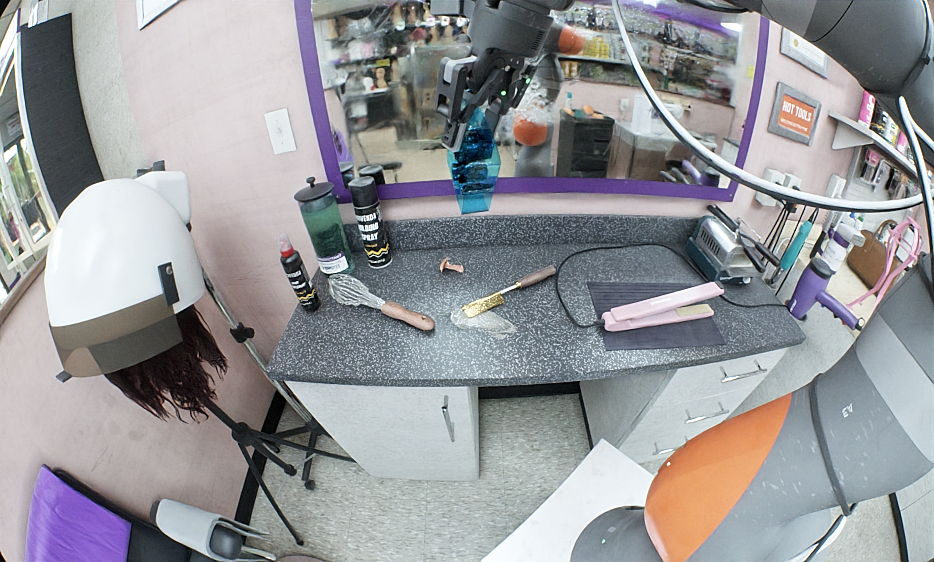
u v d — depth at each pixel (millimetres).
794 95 523
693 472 209
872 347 98
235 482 917
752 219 822
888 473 54
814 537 106
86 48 289
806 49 421
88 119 464
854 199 681
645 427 806
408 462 930
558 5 202
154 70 465
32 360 211
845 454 91
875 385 85
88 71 351
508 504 1053
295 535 857
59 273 212
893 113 66
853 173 611
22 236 397
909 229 598
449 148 334
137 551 280
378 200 737
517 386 1375
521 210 834
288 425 1304
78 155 472
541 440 1258
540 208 829
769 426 167
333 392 643
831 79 451
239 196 768
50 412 235
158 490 534
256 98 597
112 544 210
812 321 687
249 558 473
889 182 560
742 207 797
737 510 152
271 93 596
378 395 643
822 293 527
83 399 360
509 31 224
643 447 926
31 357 209
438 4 251
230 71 537
